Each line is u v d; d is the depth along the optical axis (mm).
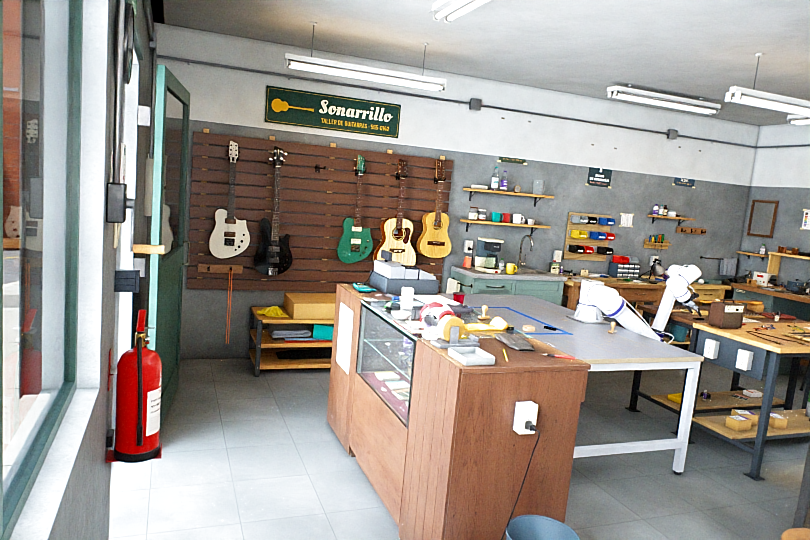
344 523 2822
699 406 4438
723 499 3403
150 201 4186
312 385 4702
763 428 3673
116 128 1790
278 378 4796
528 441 2378
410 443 2624
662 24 3553
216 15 4240
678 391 5410
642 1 3195
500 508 2380
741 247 7145
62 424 1514
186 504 2864
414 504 2559
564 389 2401
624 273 6413
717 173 6852
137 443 2046
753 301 4935
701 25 3507
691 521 3126
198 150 4816
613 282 5964
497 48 4465
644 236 6618
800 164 6507
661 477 3616
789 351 3588
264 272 5034
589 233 6319
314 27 4330
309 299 5007
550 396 2382
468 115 5644
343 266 5399
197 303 5034
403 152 5474
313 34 4207
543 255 6186
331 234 5313
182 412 3951
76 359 1735
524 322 4113
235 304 5147
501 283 5531
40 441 1338
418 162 5500
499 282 5512
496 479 2351
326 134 5198
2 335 948
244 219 5027
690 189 6748
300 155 5110
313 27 4199
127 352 2065
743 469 3838
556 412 2405
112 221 1794
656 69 4678
